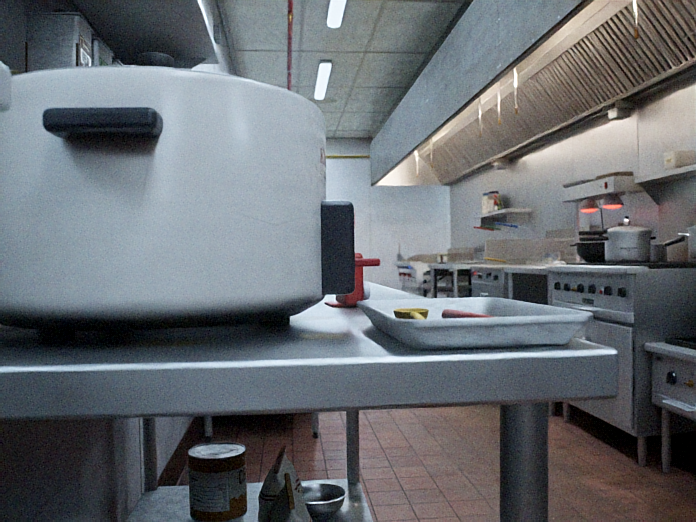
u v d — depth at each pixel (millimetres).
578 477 2741
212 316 553
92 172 515
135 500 2020
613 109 4223
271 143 582
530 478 511
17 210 526
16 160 526
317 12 4930
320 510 1685
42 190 519
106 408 448
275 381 460
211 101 542
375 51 5906
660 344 2745
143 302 521
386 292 1358
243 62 6162
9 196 530
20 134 525
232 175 553
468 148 7261
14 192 527
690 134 3631
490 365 476
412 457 3085
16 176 527
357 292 956
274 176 584
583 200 4390
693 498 2444
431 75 5185
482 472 2842
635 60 3810
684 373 2553
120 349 527
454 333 490
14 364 452
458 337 492
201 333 639
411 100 6031
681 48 3398
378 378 468
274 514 1207
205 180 539
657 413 2823
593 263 3365
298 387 462
